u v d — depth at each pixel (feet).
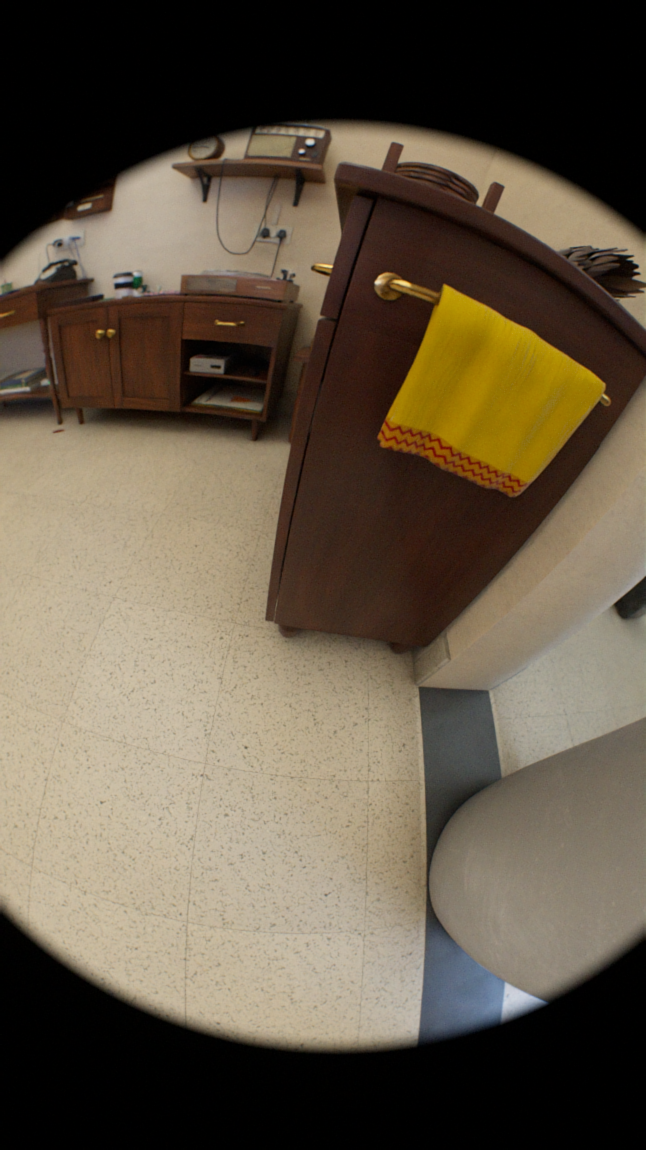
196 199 1.828
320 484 1.237
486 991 0.793
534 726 2.393
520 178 0.917
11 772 1.098
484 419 0.772
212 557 2.687
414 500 1.278
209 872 1.235
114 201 1.441
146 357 2.871
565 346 0.674
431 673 2.204
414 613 1.952
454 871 1.181
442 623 2.039
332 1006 0.736
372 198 0.419
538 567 1.365
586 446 0.956
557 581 1.326
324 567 1.640
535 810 1.004
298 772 1.791
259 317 2.635
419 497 1.264
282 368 3.789
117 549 2.449
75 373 2.802
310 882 1.339
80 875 0.918
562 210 0.722
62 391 2.943
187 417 4.271
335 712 2.119
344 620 2.041
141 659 1.951
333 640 2.489
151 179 1.332
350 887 1.356
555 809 0.901
